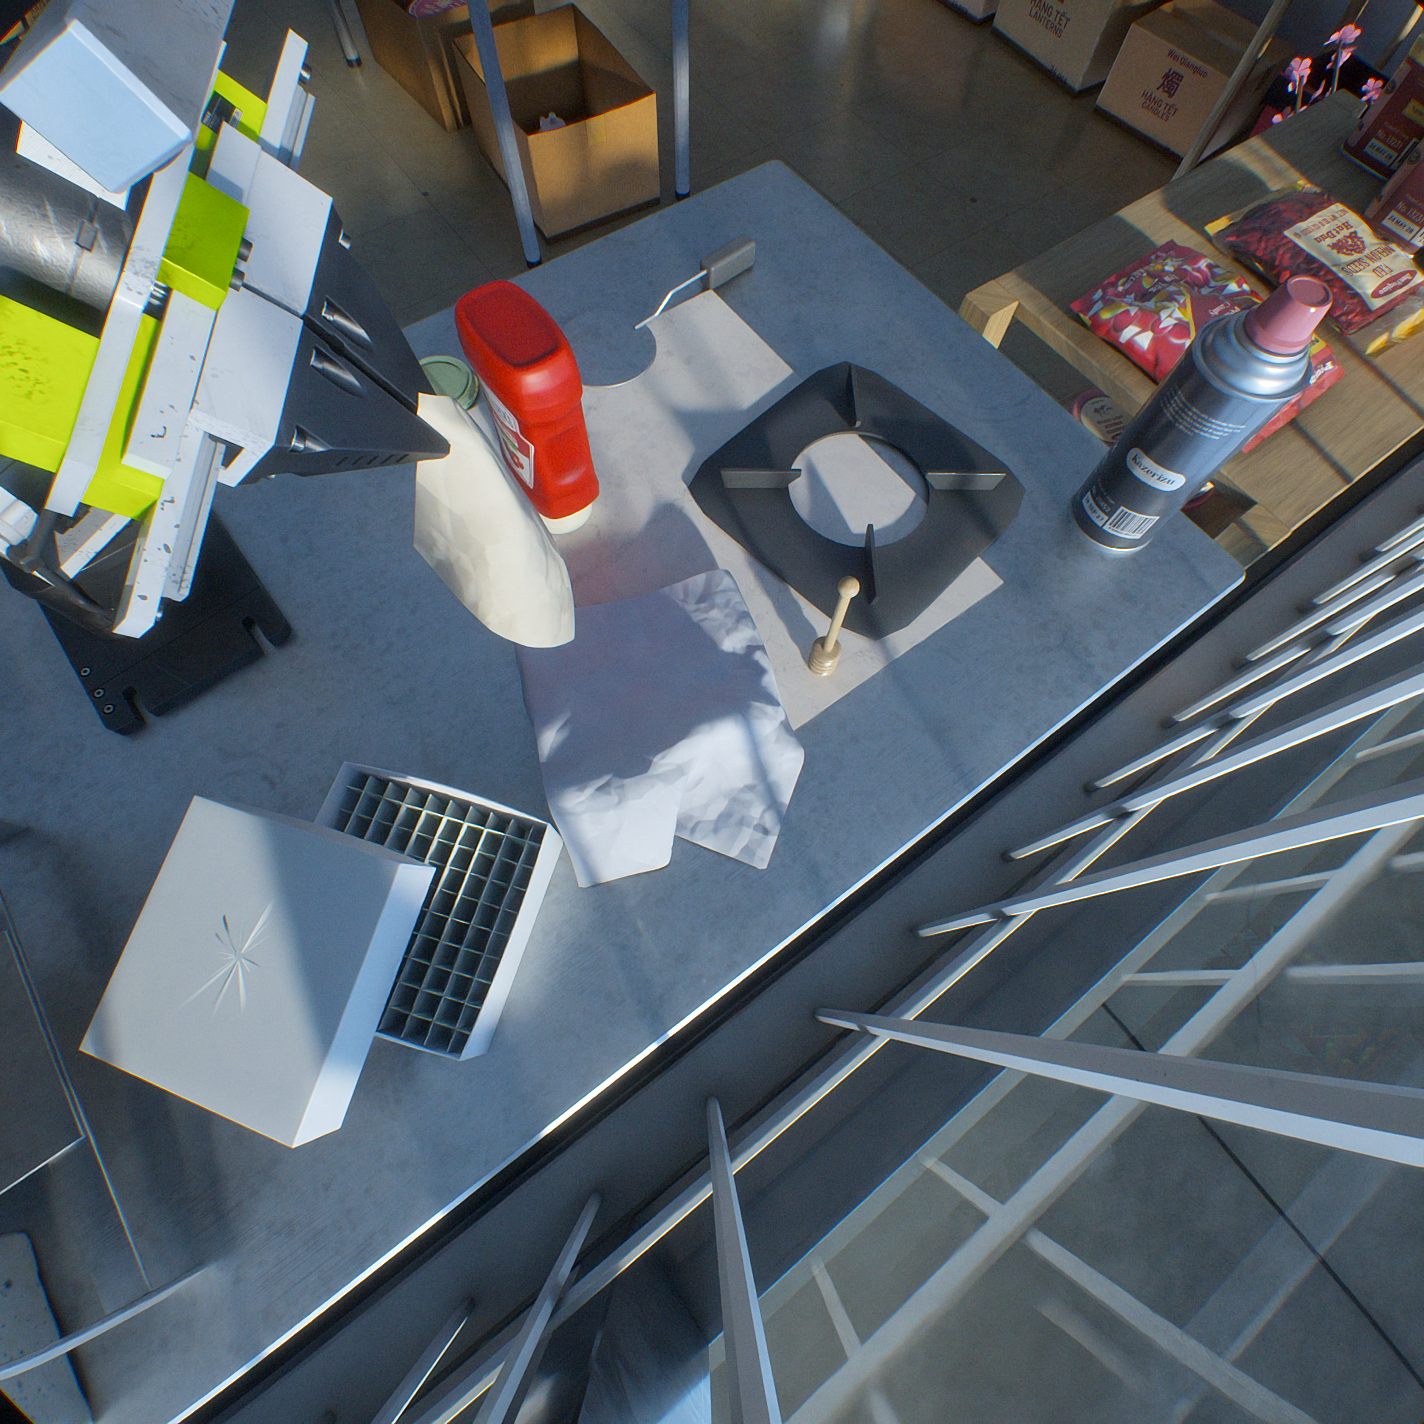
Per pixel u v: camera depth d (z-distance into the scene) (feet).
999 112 7.016
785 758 1.520
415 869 1.213
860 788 1.572
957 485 1.834
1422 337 2.365
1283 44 6.367
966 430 1.948
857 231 2.226
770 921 1.464
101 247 0.576
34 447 0.554
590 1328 1.346
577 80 6.503
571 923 1.450
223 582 1.672
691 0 7.573
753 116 6.878
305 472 0.785
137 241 0.576
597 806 1.362
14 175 0.531
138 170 0.458
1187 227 2.527
